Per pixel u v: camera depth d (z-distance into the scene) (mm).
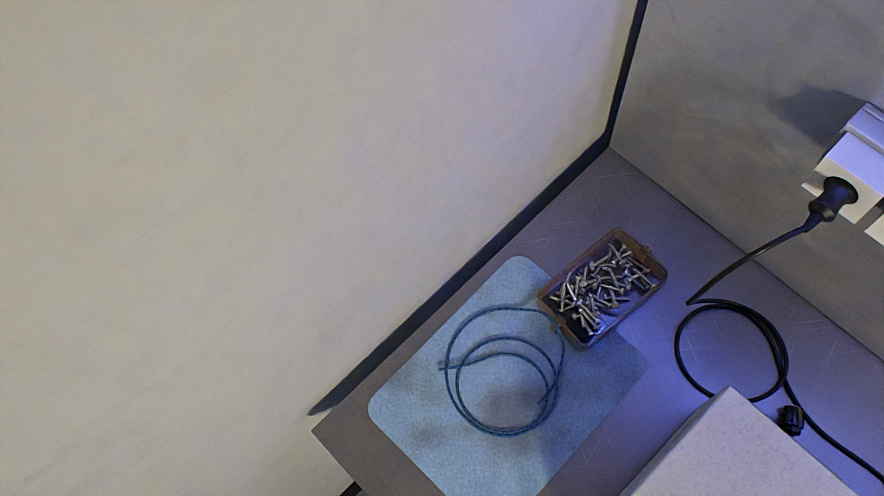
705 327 1181
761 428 945
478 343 1198
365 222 878
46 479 742
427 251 1099
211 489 1116
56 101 448
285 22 548
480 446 1136
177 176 577
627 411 1141
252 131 607
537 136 1108
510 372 1176
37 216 499
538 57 919
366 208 855
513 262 1246
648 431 1127
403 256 1042
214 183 617
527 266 1242
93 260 571
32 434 670
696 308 1194
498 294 1227
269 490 1343
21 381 607
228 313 785
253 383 960
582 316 1178
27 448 679
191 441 941
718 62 952
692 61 989
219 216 654
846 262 1038
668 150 1182
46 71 429
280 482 1360
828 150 854
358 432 1162
